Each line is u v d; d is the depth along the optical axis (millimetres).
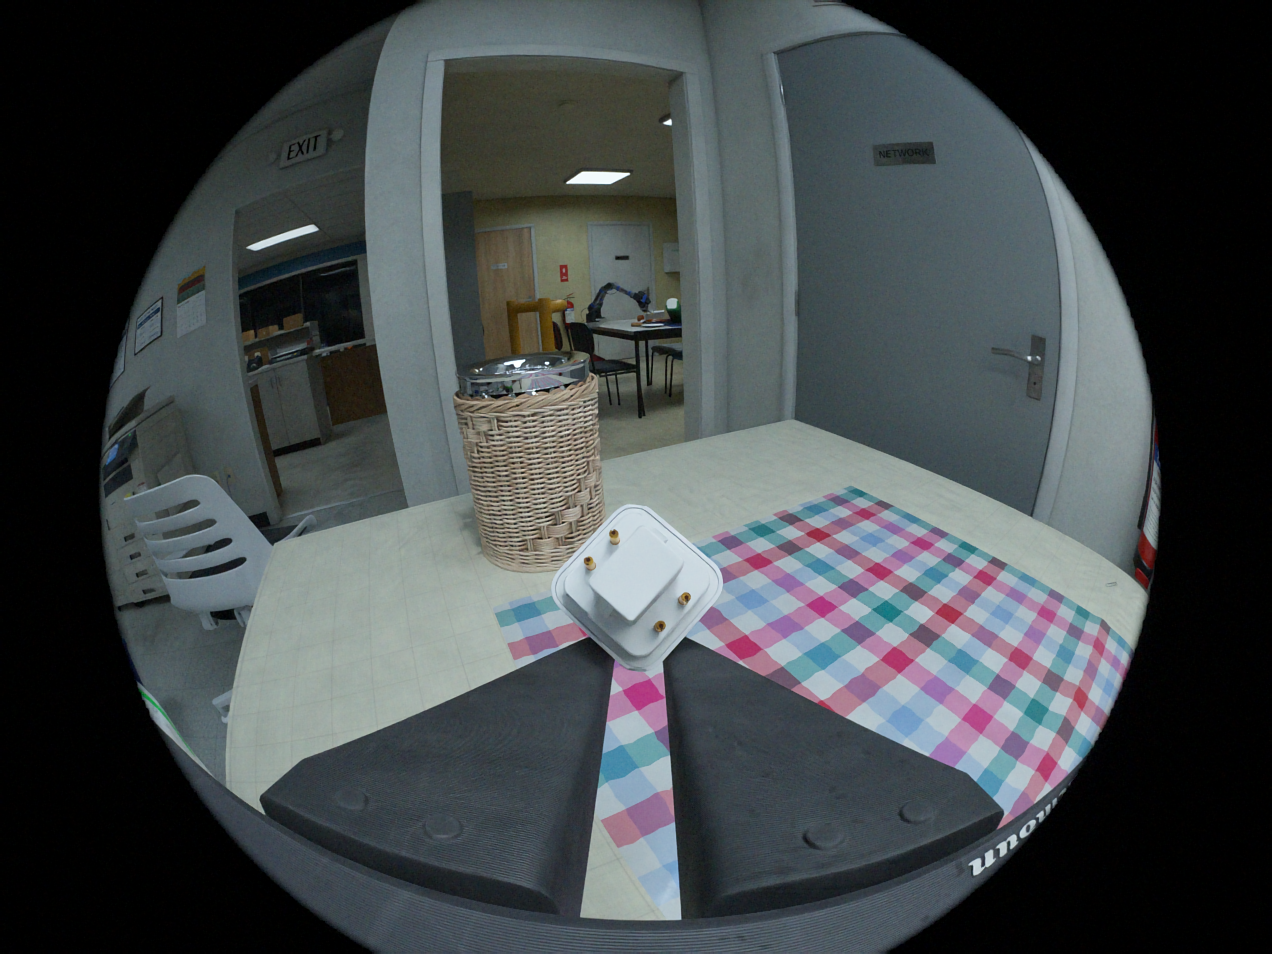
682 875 50
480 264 5541
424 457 1491
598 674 99
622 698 438
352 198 4231
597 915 230
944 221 855
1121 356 482
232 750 307
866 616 514
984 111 515
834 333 1338
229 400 2075
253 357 3775
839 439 1099
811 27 822
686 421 2023
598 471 689
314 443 4020
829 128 1040
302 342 5633
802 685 431
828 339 1369
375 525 801
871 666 439
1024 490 858
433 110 1042
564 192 5430
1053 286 633
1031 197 568
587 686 90
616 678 464
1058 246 558
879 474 895
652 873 264
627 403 4457
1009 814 211
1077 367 638
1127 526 544
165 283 1466
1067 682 320
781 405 1634
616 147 3564
